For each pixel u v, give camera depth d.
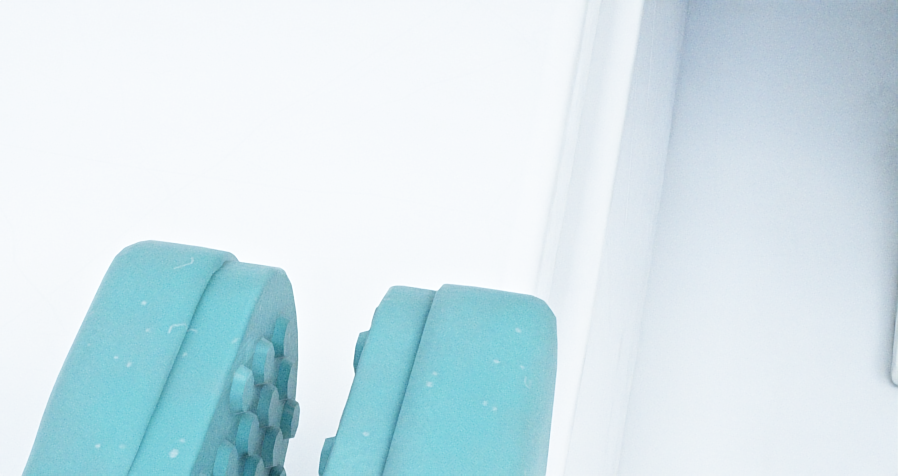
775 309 0.575
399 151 0.140
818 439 0.555
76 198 0.144
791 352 0.568
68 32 0.151
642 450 0.565
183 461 0.091
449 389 0.092
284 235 0.139
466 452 0.089
